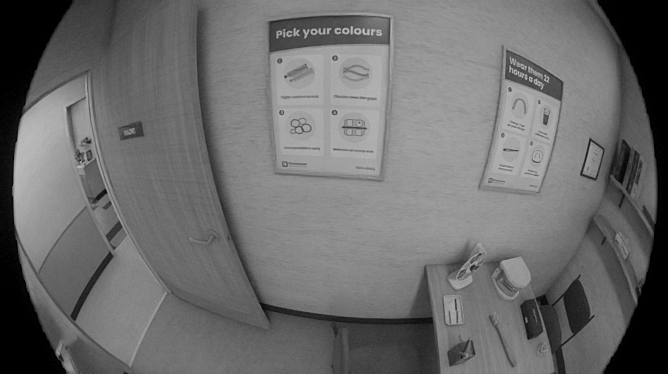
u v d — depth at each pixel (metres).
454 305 0.858
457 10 0.493
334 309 1.446
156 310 1.333
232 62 0.697
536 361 0.425
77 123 2.245
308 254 1.162
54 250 0.584
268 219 1.070
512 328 0.655
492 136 0.714
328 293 1.339
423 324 1.464
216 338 1.287
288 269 1.256
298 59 0.678
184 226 0.936
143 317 1.211
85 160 2.557
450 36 0.559
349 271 1.196
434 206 0.920
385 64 0.656
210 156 0.926
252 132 0.846
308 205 0.995
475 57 0.577
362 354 0.905
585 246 0.839
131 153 0.752
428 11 0.524
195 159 0.723
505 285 0.836
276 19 0.592
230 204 1.057
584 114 0.494
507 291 0.815
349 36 0.618
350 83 0.707
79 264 1.012
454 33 0.548
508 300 0.802
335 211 0.994
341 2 0.554
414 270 1.143
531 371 0.394
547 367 0.350
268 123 0.820
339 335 0.750
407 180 0.874
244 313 1.336
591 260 0.711
